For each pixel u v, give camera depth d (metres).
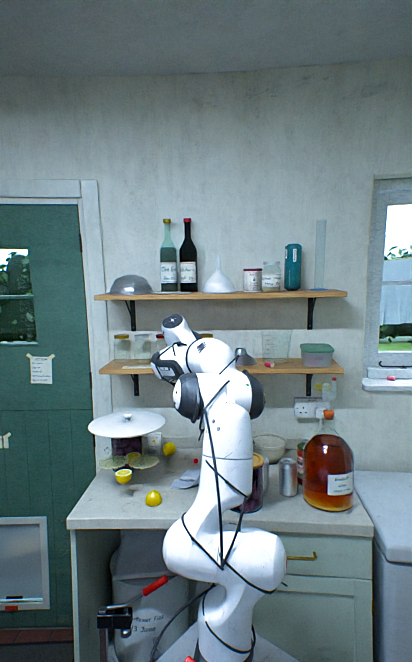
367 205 1.849
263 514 1.516
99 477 1.806
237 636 0.922
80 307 2.001
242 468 0.918
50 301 2.004
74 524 1.529
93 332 1.997
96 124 1.862
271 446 1.980
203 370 1.079
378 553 1.535
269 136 1.826
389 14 1.473
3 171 1.918
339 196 1.849
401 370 2.045
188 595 1.969
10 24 1.492
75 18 1.445
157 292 1.823
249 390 1.028
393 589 1.475
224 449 0.914
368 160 1.820
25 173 1.914
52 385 2.074
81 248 1.944
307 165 1.836
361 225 1.863
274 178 1.852
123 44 1.590
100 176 1.895
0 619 2.297
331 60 1.744
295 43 1.607
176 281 1.886
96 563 1.800
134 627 1.838
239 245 1.907
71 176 1.903
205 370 1.075
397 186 1.922
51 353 2.047
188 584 1.962
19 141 1.893
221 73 1.799
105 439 2.084
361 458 2.040
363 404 1.995
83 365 2.048
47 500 2.177
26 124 1.880
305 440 1.817
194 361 1.113
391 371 2.048
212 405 0.978
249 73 1.792
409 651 1.505
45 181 1.895
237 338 1.979
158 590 1.812
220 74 1.800
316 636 1.560
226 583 0.900
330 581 1.516
